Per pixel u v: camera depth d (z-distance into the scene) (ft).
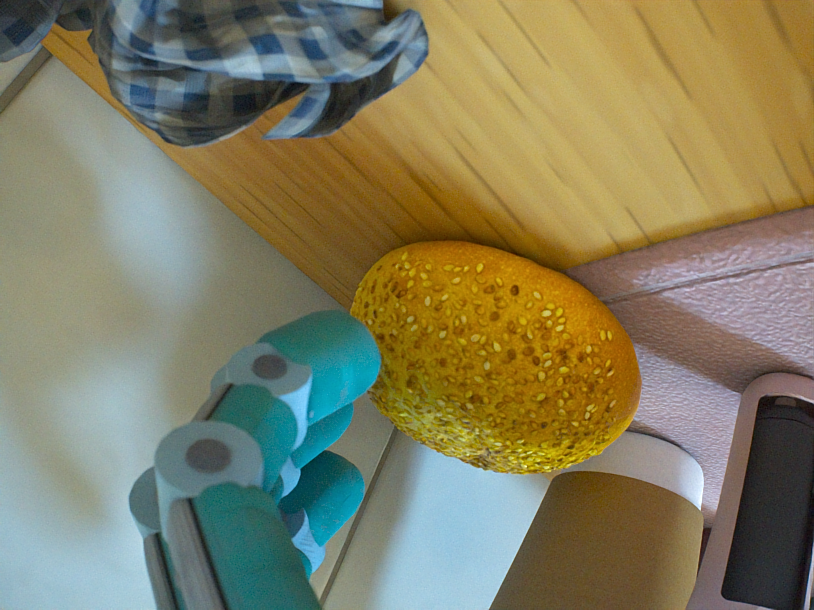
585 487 0.685
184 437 0.308
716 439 0.671
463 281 0.502
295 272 0.716
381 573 0.759
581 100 0.399
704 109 0.368
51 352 0.545
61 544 0.533
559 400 0.503
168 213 0.627
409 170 0.513
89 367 0.566
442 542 0.825
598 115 0.403
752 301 0.478
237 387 0.342
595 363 0.502
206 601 0.248
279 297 0.701
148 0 0.319
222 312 0.657
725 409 0.618
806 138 0.354
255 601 0.246
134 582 0.572
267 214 0.637
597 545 0.637
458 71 0.416
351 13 0.356
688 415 0.652
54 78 0.558
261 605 0.245
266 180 0.591
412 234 0.580
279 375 0.353
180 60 0.332
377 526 0.761
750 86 0.343
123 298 0.592
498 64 0.400
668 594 0.617
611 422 0.535
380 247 0.614
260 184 0.600
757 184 0.396
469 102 0.434
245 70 0.347
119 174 0.596
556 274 0.509
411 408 0.546
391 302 0.526
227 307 0.661
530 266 0.505
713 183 0.410
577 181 0.457
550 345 0.491
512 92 0.414
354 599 0.731
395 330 0.522
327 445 0.520
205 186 0.636
